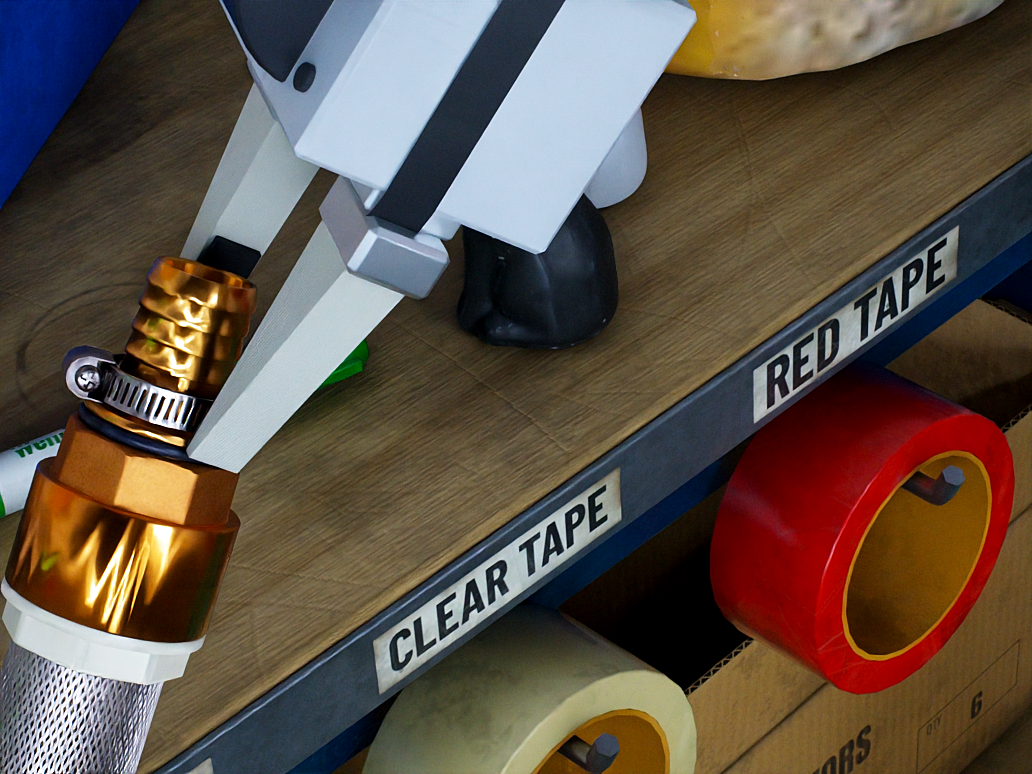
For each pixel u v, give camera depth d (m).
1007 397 1.581
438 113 0.580
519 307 0.902
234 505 0.868
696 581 1.691
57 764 0.644
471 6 0.570
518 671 0.883
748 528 0.966
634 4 0.581
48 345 0.930
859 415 0.964
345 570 0.844
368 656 0.834
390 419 0.894
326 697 0.828
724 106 1.009
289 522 0.861
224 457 0.632
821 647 0.962
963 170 0.974
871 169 0.977
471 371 0.909
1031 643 1.639
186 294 0.633
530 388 0.901
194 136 1.013
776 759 1.466
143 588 0.633
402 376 0.909
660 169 0.984
